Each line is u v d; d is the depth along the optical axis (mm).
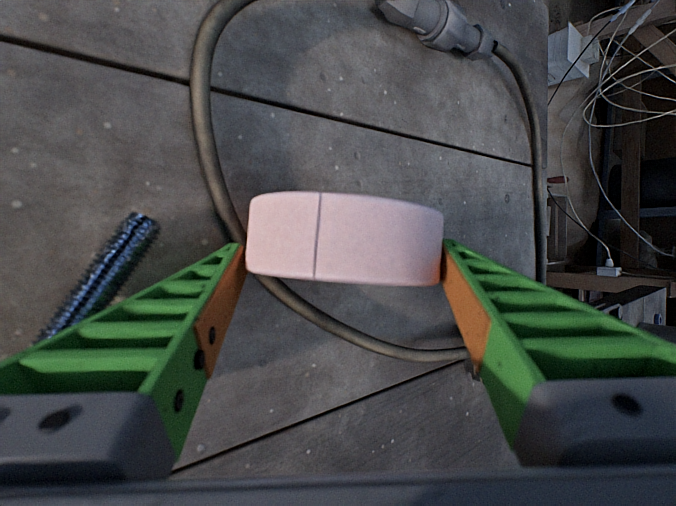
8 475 59
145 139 124
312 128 167
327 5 171
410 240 106
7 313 104
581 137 2255
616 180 2635
